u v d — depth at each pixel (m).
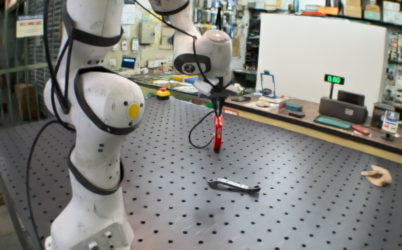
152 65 3.397
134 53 2.904
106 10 0.425
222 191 0.850
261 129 1.441
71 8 0.412
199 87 0.864
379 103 1.470
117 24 0.457
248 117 1.673
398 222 0.653
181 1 0.640
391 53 3.272
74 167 0.490
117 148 0.504
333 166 1.037
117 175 0.544
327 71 1.986
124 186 0.842
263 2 4.422
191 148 1.166
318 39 1.968
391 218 0.677
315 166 1.036
